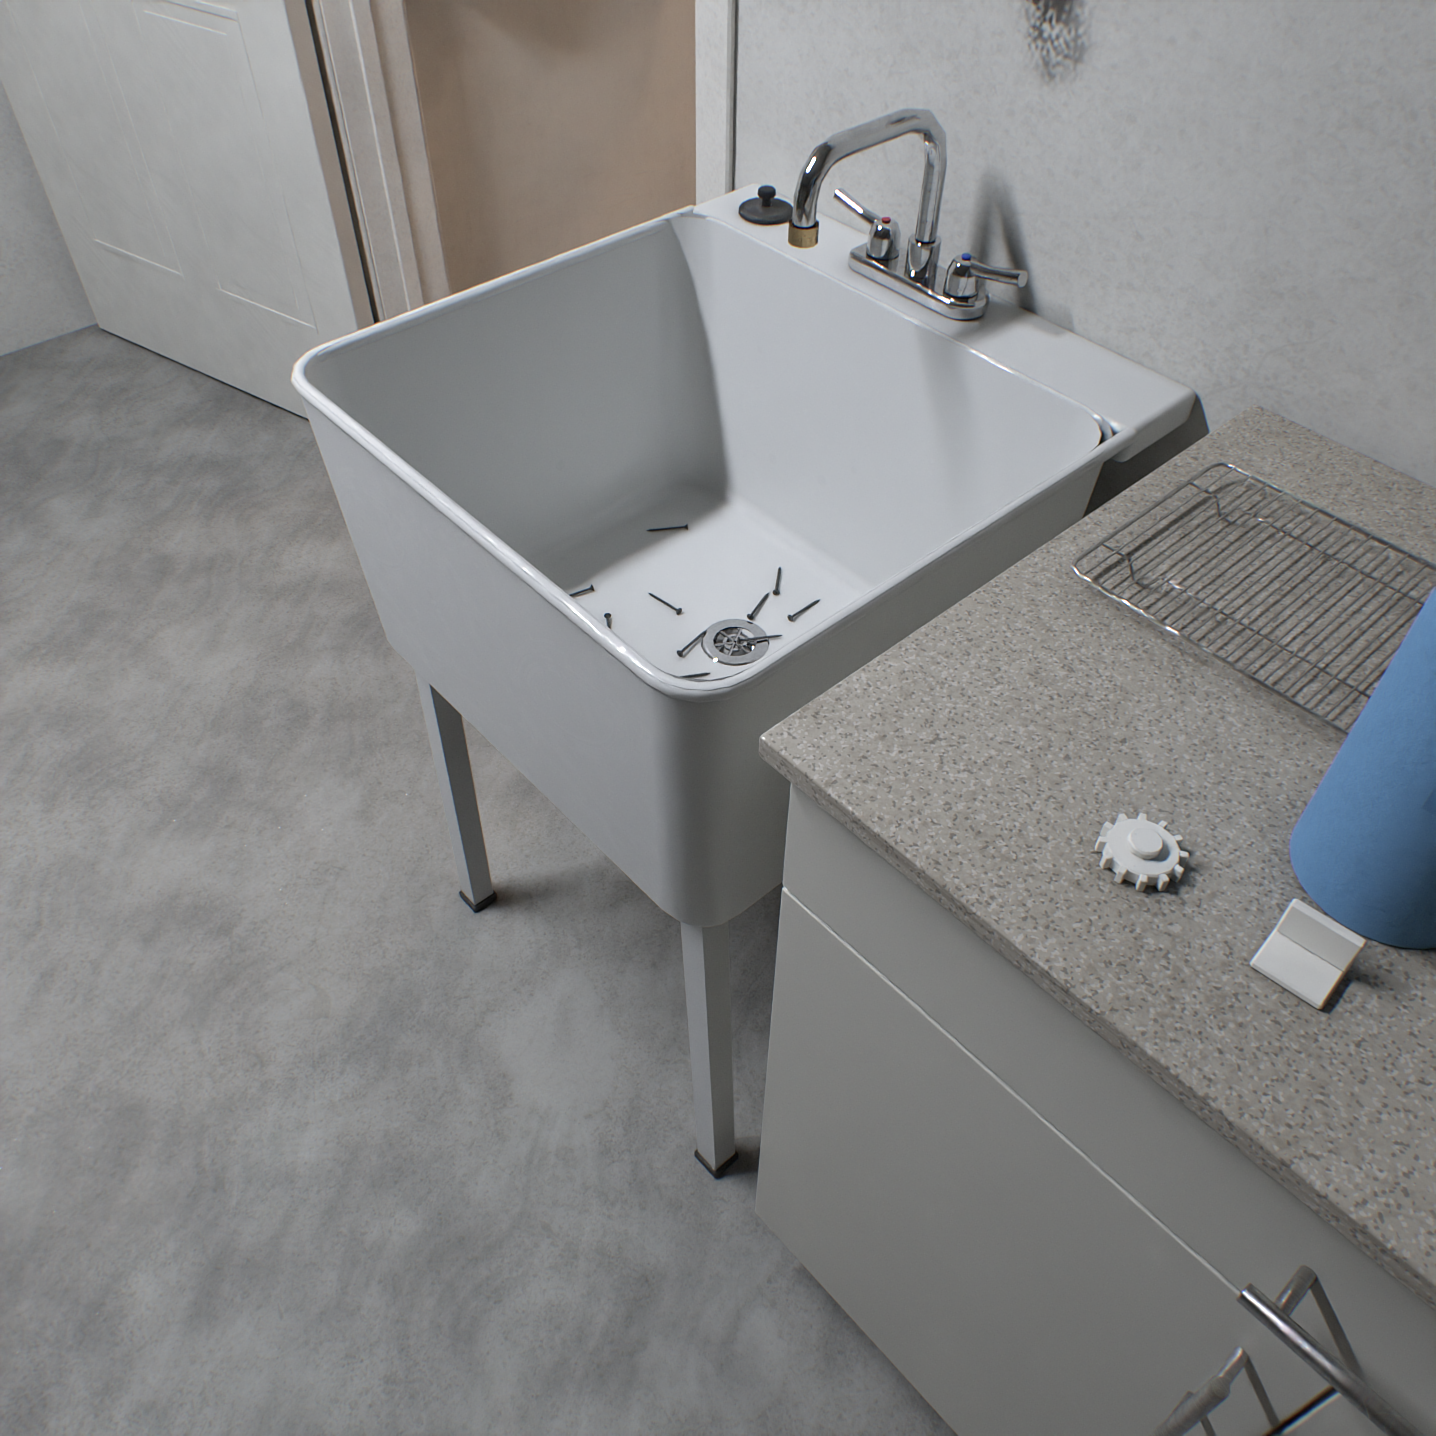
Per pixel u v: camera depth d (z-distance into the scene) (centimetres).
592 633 85.4
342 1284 136.7
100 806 183.4
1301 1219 61.0
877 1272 112.0
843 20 117.0
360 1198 143.3
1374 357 94.8
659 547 143.9
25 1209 142.0
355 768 189.1
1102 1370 86.6
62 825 180.8
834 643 87.7
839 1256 117.9
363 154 208.2
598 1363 131.4
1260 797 72.7
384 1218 141.8
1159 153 99.8
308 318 231.1
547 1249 139.6
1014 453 112.9
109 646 207.3
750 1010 160.9
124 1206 142.4
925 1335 110.6
